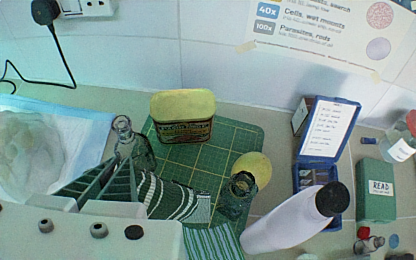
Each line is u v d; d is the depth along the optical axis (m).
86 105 0.472
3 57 0.457
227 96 0.483
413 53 0.290
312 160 0.395
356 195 0.378
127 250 0.060
